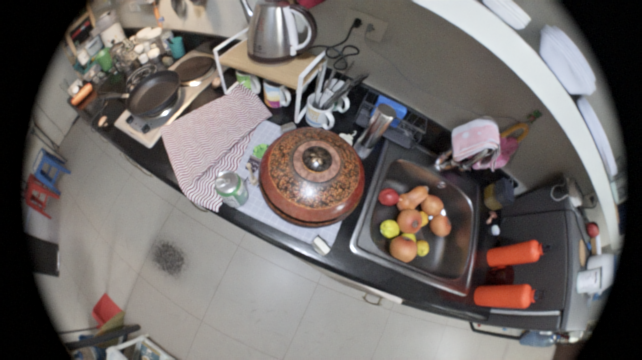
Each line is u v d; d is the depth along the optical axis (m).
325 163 0.436
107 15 0.379
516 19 0.172
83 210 0.989
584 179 0.381
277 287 1.194
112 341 0.646
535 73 0.189
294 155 0.449
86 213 0.993
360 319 1.205
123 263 0.984
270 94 0.585
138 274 0.995
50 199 0.845
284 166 0.443
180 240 1.163
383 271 0.513
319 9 0.446
